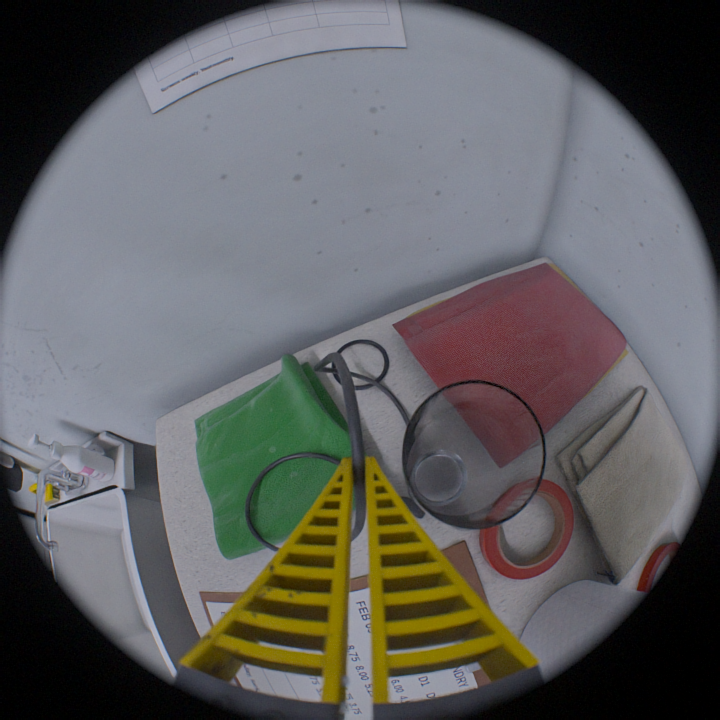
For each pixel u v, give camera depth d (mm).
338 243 267
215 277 237
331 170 195
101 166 90
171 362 295
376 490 91
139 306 213
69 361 196
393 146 190
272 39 72
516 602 147
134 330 230
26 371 150
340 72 115
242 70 89
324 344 343
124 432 354
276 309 308
